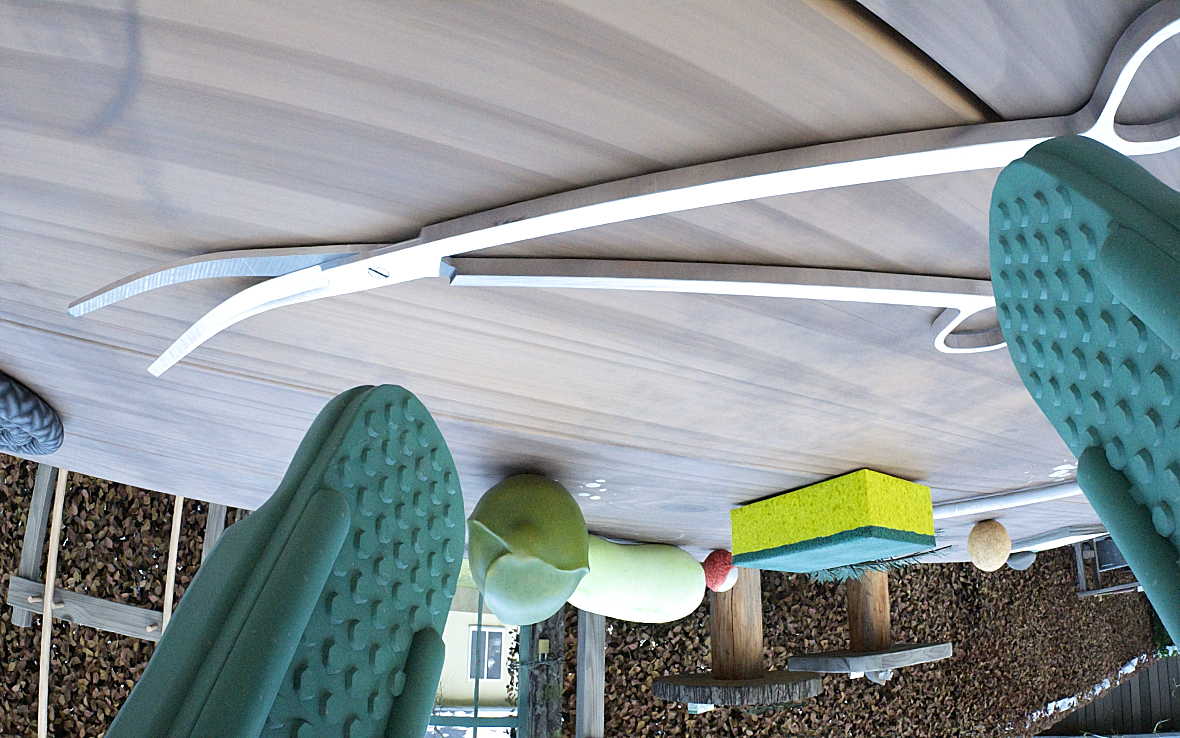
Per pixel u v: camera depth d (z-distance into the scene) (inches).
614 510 14.18
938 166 3.24
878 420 8.07
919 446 9.29
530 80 3.14
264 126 3.37
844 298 4.71
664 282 4.61
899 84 2.96
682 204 3.76
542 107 3.32
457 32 2.85
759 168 3.49
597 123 3.42
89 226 4.18
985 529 16.99
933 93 2.98
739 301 5.22
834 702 108.59
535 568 9.05
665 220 4.24
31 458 14.82
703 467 10.40
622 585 16.74
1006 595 139.31
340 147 3.58
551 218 3.94
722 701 64.65
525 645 83.12
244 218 4.21
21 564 50.76
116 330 6.04
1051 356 2.16
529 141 3.56
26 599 49.43
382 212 4.19
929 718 117.08
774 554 11.86
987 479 11.80
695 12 2.71
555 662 83.51
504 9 2.73
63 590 51.96
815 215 4.08
